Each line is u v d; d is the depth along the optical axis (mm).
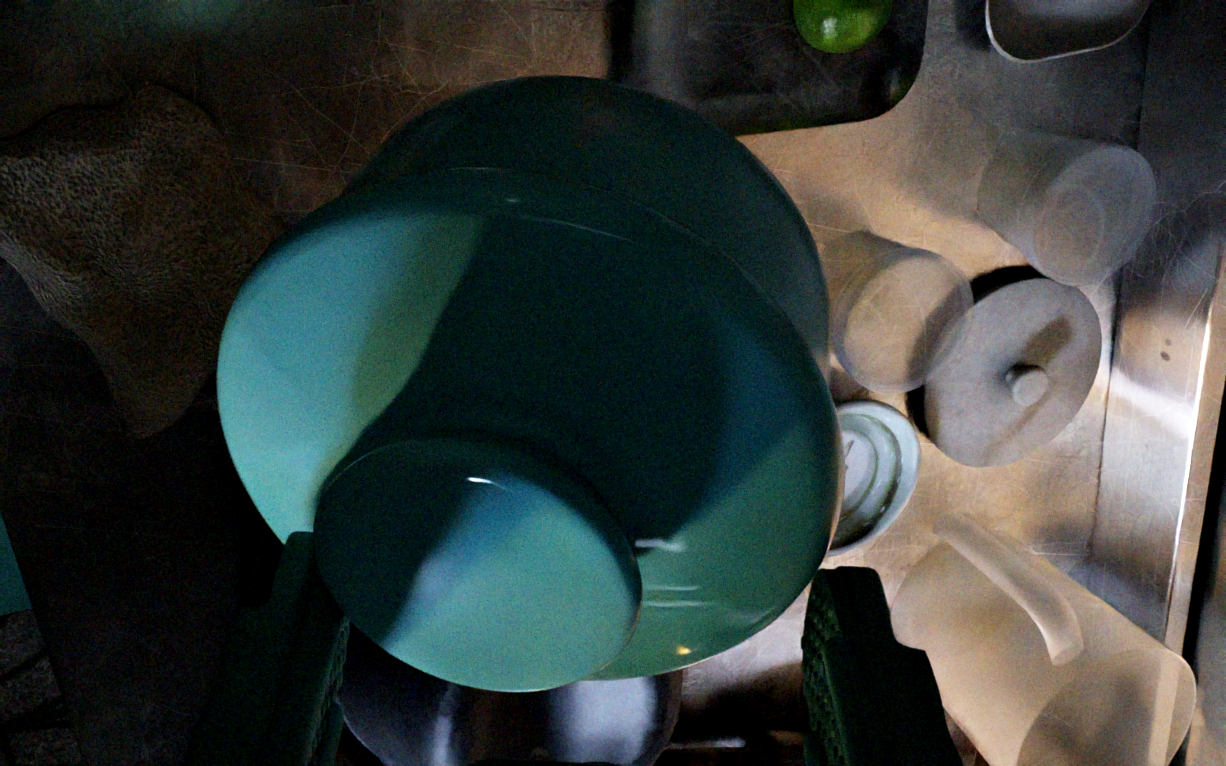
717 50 618
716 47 618
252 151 567
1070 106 705
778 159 657
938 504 790
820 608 249
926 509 788
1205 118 677
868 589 241
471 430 219
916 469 740
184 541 631
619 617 219
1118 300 773
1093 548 847
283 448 244
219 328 571
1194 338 720
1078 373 770
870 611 236
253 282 232
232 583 649
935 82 670
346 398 230
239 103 557
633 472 224
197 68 546
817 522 235
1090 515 839
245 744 197
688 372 216
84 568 619
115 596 630
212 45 544
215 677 667
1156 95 706
